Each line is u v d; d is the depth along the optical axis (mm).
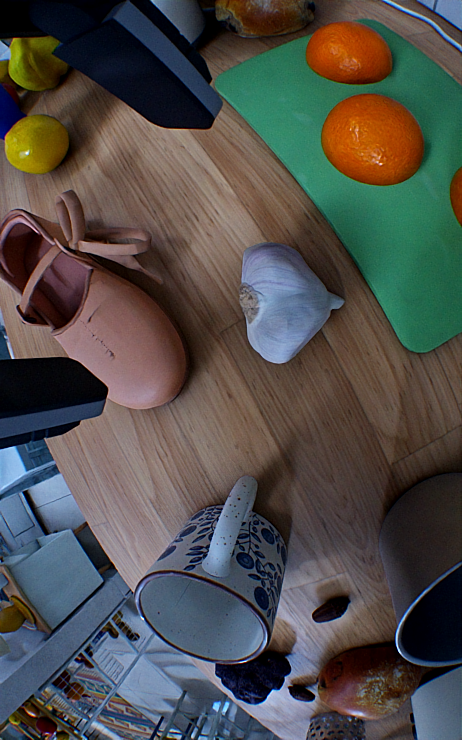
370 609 184
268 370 202
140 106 56
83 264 195
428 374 173
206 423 215
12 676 488
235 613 177
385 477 182
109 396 203
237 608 182
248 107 189
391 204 167
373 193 170
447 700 111
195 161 211
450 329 161
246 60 195
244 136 200
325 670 176
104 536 249
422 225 163
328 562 194
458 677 128
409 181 162
